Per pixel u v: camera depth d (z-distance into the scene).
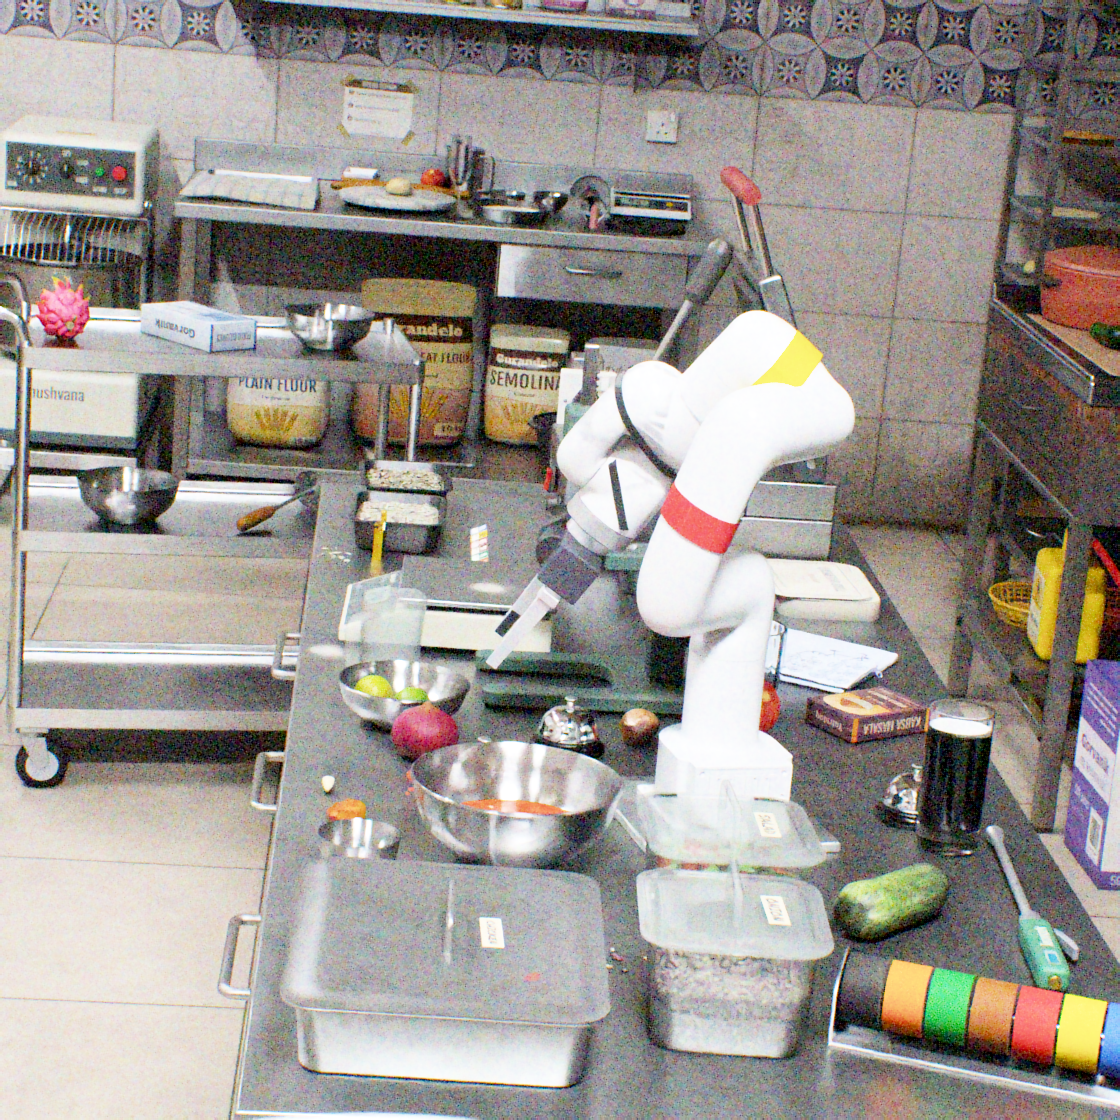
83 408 6.972
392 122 7.603
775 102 7.651
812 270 7.782
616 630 3.468
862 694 3.179
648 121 7.615
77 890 4.769
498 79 7.590
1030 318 5.896
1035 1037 2.255
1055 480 5.448
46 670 5.468
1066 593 5.329
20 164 7.053
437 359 7.395
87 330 5.303
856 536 7.755
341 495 4.047
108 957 4.504
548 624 3.297
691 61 7.608
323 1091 2.143
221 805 5.231
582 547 2.815
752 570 2.717
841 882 2.673
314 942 2.250
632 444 2.798
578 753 2.723
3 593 6.502
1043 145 7.252
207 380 7.765
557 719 2.970
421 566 3.429
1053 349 5.507
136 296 7.092
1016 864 2.764
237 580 6.778
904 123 7.687
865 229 7.760
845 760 3.038
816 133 7.680
